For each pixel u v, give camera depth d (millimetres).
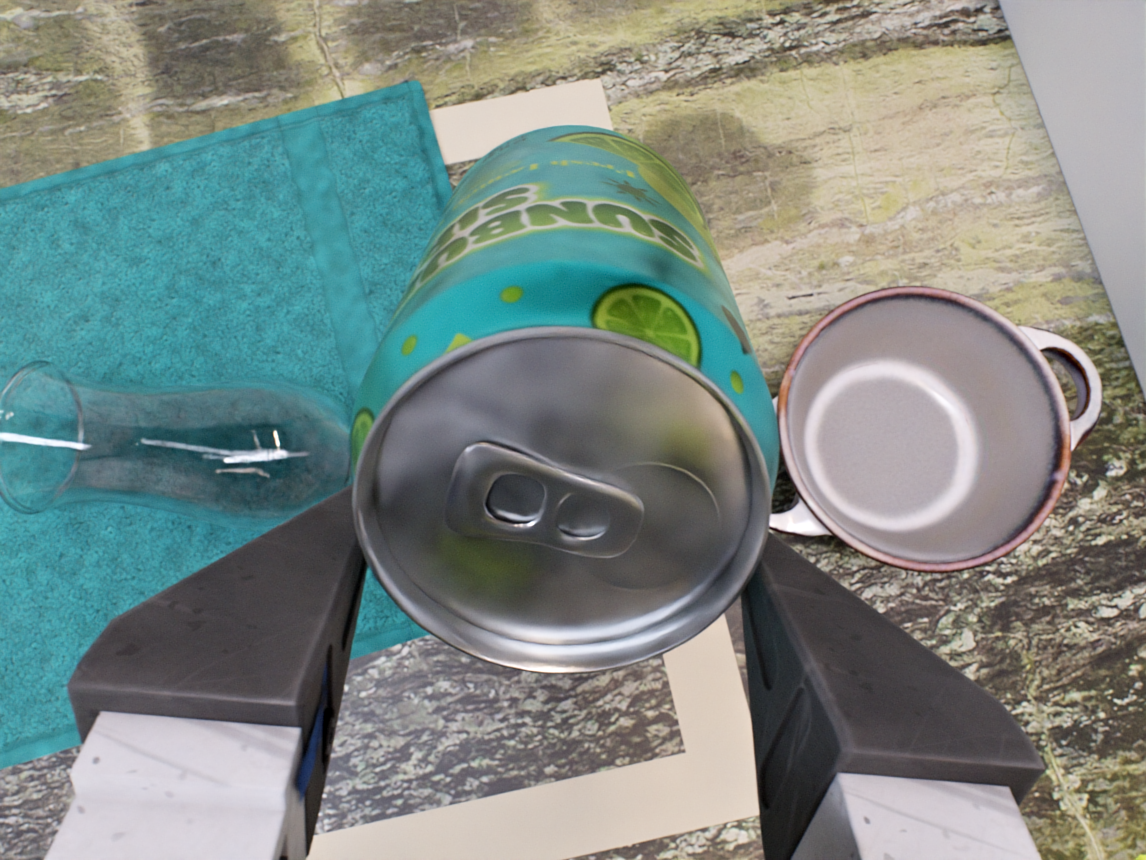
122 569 463
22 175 515
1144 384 492
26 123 522
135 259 500
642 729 453
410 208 509
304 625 116
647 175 179
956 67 537
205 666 106
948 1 547
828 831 112
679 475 129
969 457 473
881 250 511
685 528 134
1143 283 476
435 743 450
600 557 135
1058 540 476
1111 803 448
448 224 167
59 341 489
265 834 99
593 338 114
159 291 496
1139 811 447
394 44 536
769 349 498
